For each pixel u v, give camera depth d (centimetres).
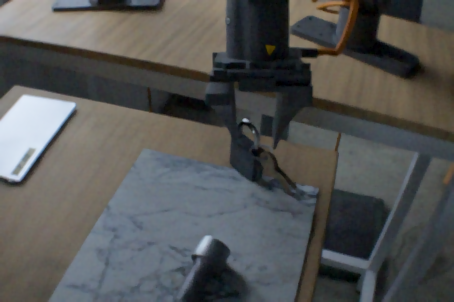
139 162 50.0
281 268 39.5
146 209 44.7
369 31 59.7
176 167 49.5
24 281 37.3
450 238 138.1
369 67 60.1
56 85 109.9
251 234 42.5
